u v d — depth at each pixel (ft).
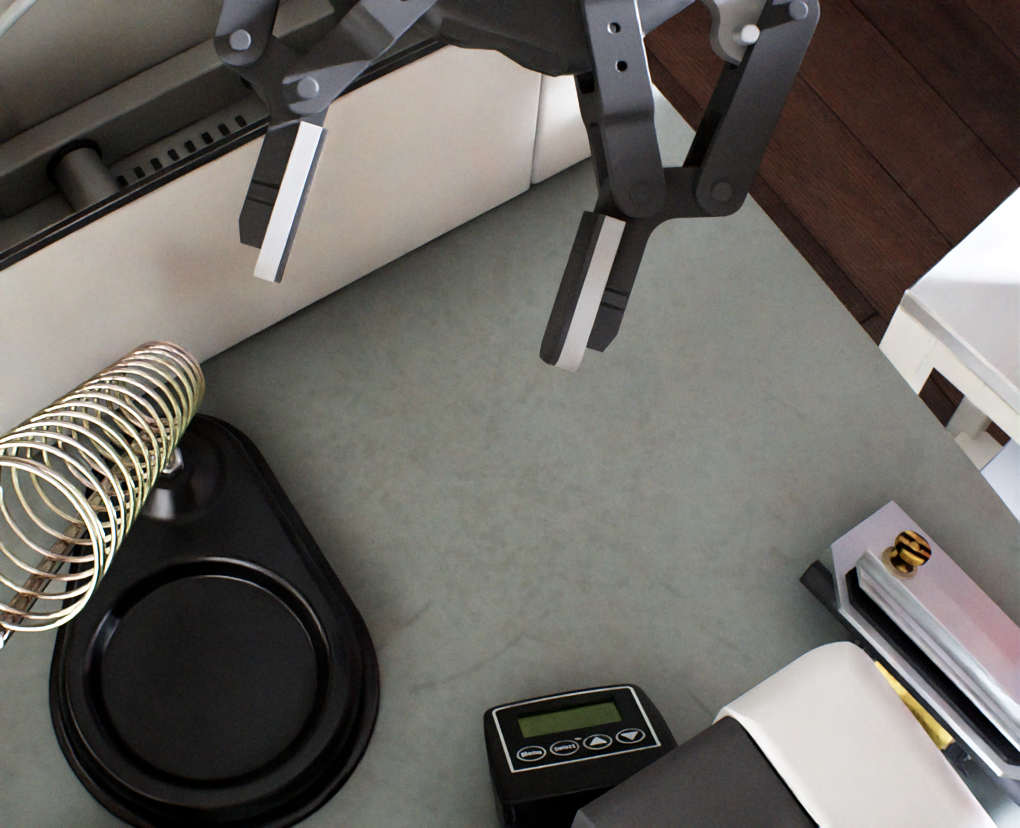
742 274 2.300
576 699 1.953
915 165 6.022
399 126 2.003
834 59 6.230
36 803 1.927
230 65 1.262
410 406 2.189
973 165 6.037
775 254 2.318
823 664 1.296
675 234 2.325
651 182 1.292
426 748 1.984
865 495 2.156
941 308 2.922
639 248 1.315
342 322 2.241
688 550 2.113
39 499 2.107
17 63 2.057
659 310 2.269
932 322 2.930
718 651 2.053
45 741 1.963
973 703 1.919
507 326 2.248
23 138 2.162
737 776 1.263
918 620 1.940
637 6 1.275
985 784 1.983
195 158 1.818
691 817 1.248
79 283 1.872
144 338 2.050
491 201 2.288
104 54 2.146
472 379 2.210
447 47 1.927
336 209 2.073
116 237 1.844
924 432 2.201
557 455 2.166
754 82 1.289
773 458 2.176
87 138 2.184
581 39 1.274
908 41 6.293
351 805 1.948
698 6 6.317
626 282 1.317
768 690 1.290
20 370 1.939
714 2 1.302
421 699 2.012
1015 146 6.089
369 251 2.205
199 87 2.241
